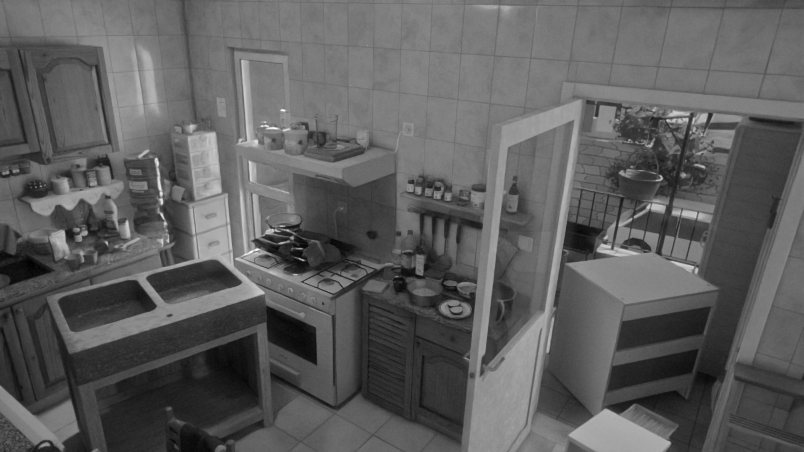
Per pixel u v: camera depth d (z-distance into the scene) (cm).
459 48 296.6
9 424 214.7
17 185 355.9
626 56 249.6
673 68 240.0
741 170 342.5
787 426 259.0
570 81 267.4
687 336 354.7
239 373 367.5
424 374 329.5
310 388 363.6
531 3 267.4
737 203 349.1
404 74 322.0
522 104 285.1
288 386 379.8
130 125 408.8
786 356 247.4
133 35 394.6
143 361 274.6
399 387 345.8
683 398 378.5
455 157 318.2
